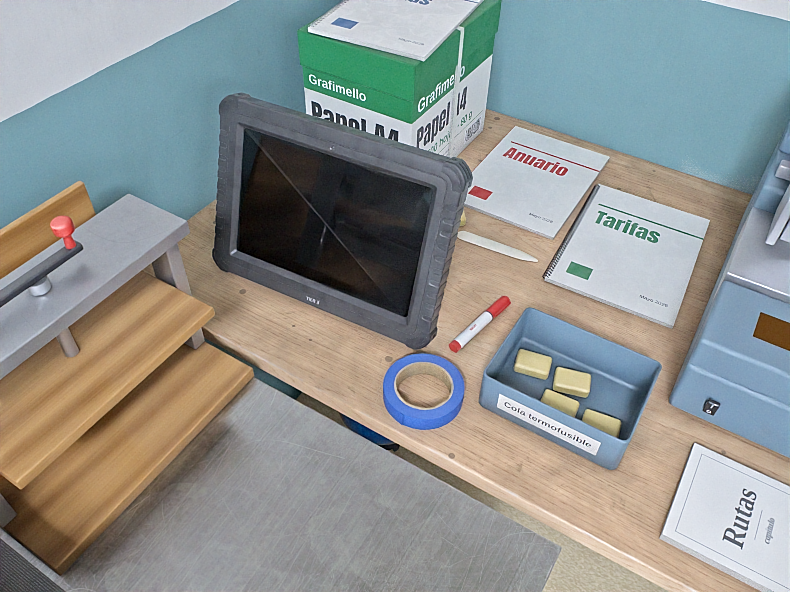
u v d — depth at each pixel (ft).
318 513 2.704
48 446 2.316
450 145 4.271
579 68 4.395
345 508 2.722
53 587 2.175
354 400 3.093
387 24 3.713
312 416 3.027
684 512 2.691
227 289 3.576
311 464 2.858
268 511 2.706
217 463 2.853
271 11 3.894
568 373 3.133
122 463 2.770
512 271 3.714
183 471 2.823
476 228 3.965
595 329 3.425
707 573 2.560
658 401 3.119
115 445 2.829
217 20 3.562
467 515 2.710
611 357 3.120
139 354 2.608
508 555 2.598
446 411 2.961
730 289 2.942
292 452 2.897
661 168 4.431
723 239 3.938
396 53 3.518
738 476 2.808
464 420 3.027
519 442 2.952
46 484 2.697
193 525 2.659
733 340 2.735
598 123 4.559
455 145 4.372
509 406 2.950
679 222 4.000
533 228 3.939
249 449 2.903
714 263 3.791
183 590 2.482
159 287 2.864
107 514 2.614
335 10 3.819
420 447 2.952
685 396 2.968
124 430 2.881
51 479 2.713
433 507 2.732
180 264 2.860
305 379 3.171
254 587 2.495
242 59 3.844
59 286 2.375
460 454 2.905
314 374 3.193
